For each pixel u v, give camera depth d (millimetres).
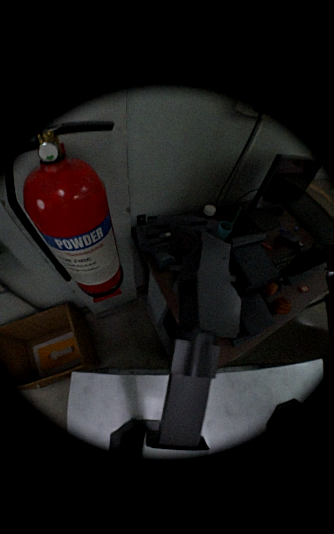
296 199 741
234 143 535
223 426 476
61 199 228
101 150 326
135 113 347
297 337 1283
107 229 336
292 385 558
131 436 423
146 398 500
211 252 181
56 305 930
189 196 677
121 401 487
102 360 1051
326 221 786
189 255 194
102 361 1048
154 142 432
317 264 375
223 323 172
